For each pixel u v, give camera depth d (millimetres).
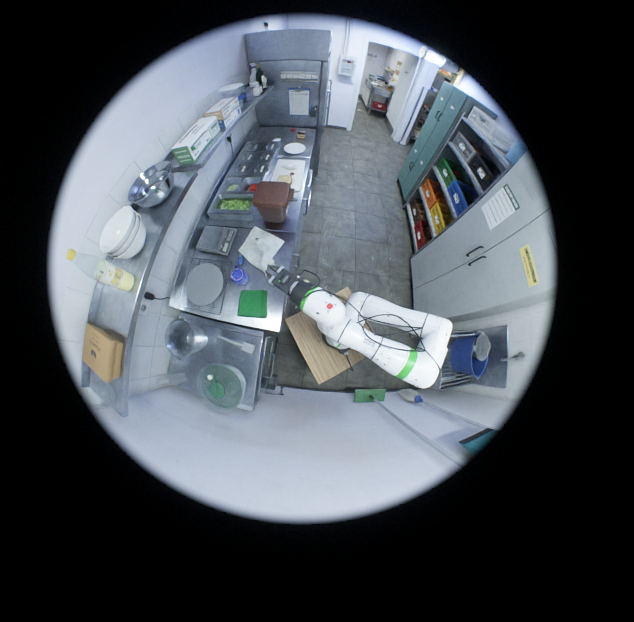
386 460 434
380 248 2128
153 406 541
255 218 1182
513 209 580
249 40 724
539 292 400
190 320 971
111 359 314
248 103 965
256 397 885
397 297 1902
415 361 492
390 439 603
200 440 454
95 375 315
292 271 1488
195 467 292
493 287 755
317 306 552
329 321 532
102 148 306
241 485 277
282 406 1037
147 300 723
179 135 701
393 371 517
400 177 2399
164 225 547
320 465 439
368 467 406
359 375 1599
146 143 513
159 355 799
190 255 1043
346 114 2865
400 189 2548
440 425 624
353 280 1973
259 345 938
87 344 301
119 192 464
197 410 692
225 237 1086
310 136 1598
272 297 990
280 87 1238
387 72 3060
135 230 425
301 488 304
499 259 720
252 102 970
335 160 2748
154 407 537
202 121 678
